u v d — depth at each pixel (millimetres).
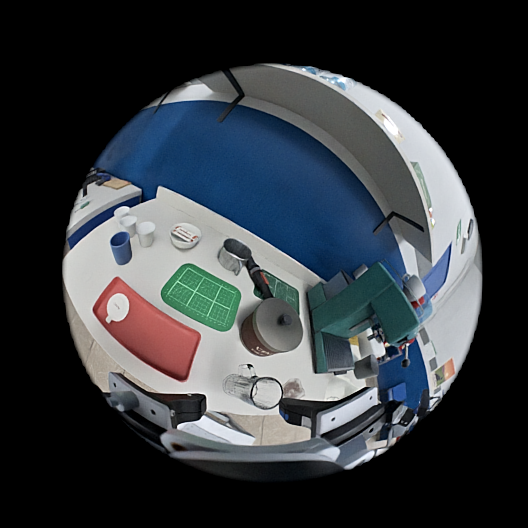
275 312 231
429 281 542
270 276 445
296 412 54
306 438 460
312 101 80
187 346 164
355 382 306
